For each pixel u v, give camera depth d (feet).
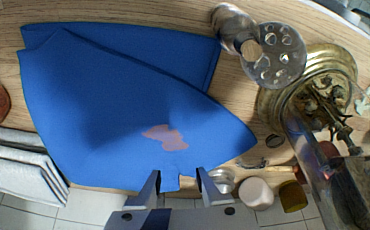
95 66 0.729
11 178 0.857
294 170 1.354
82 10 0.612
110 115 0.923
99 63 0.722
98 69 0.739
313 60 0.726
